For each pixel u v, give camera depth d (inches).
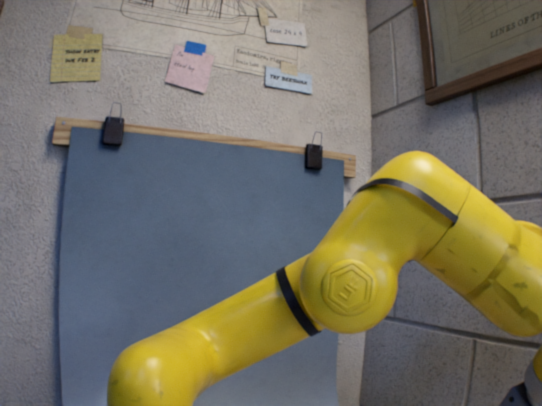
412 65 29.93
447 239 11.79
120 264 25.29
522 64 19.69
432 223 11.86
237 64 30.47
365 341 32.84
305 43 32.75
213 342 17.32
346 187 33.28
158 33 28.31
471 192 12.10
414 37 29.68
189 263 26.99
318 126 32.74
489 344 21.41
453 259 11.87
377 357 31.12
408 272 29.09
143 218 26.11
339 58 34.13
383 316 12.13
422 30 27.82
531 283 10.94
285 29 32.19
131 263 25.56
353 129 34.01
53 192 24.96
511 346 19.91
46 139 24.97
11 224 23.70
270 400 27.81
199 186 27.70
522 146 20.57
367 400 31.40
